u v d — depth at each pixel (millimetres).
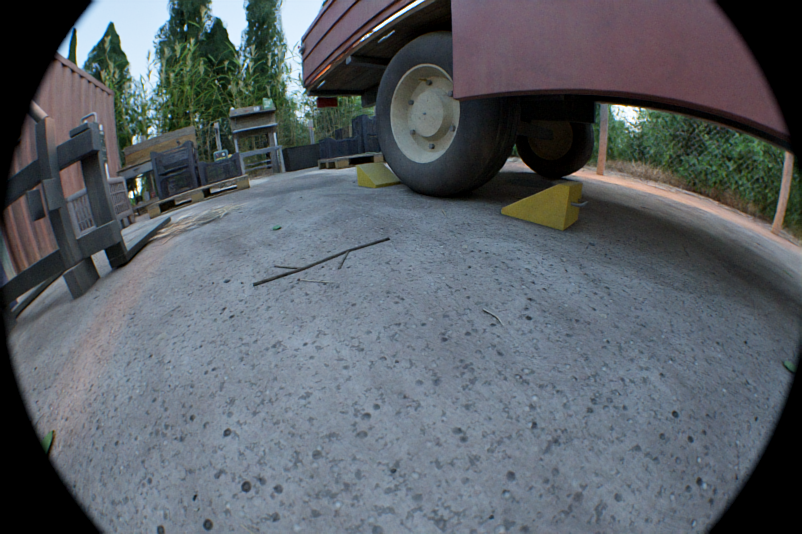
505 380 203
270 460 136
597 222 618
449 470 135
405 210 771
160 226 959
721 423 73
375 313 311
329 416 180
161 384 180
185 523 66
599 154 2238
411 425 172
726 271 287
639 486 79
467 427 166
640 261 385
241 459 132
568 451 128
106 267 550
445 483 126
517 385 196
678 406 118
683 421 103
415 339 265
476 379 209
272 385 206
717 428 73
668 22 104
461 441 155
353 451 152
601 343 221
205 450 130
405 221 664
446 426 169
